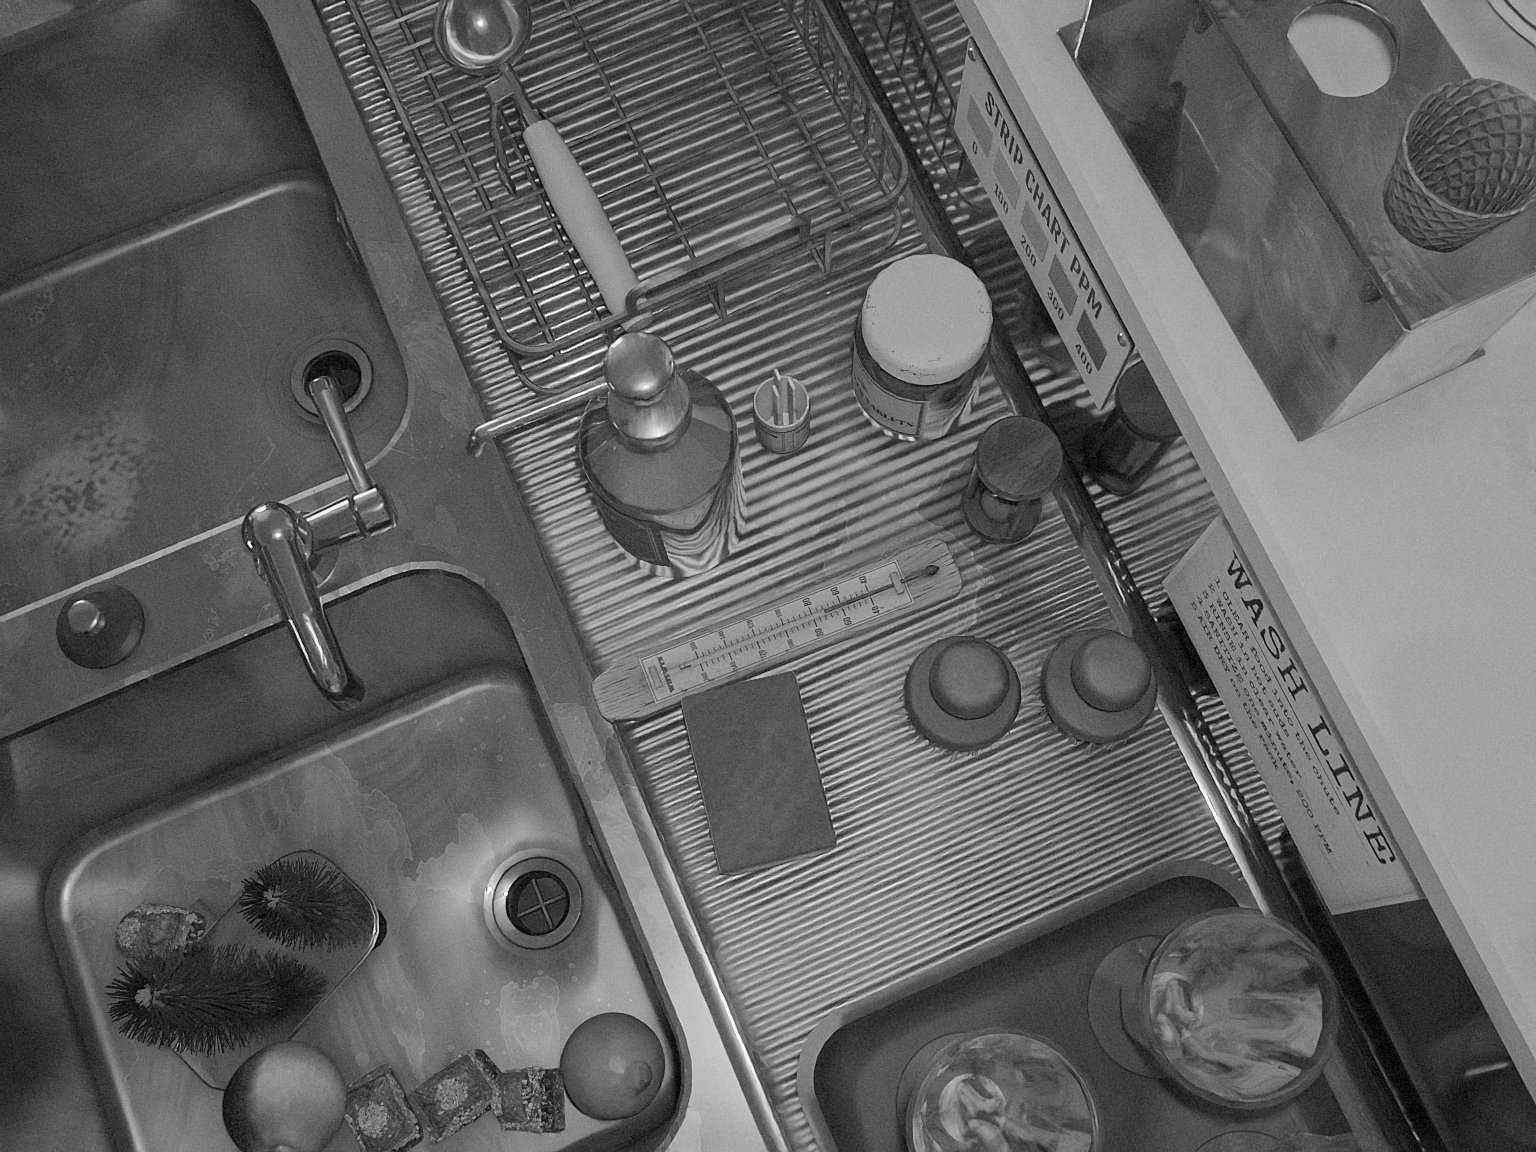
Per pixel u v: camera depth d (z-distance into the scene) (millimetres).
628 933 1118
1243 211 671
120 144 1149
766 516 937
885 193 967
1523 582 634
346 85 1010
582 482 945
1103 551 924
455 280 977
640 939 883
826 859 890
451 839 1137
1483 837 611
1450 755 618
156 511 1199
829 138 995
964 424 950
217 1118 1095
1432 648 628
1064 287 803
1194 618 819
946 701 836
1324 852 776
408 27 1015
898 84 943
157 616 932
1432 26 577
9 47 1028
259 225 1253
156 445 1212
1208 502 741
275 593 884
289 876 1057
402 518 943
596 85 1006
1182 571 807
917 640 917
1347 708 629
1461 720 621
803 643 907
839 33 925
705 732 874
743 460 946
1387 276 554
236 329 1233
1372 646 629
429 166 910
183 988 983
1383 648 629
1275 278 664
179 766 1085
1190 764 899
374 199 993
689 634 910
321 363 1236
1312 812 770
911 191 985
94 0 1030
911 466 943
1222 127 680
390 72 1013
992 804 895
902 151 905
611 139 999
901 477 942
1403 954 738
